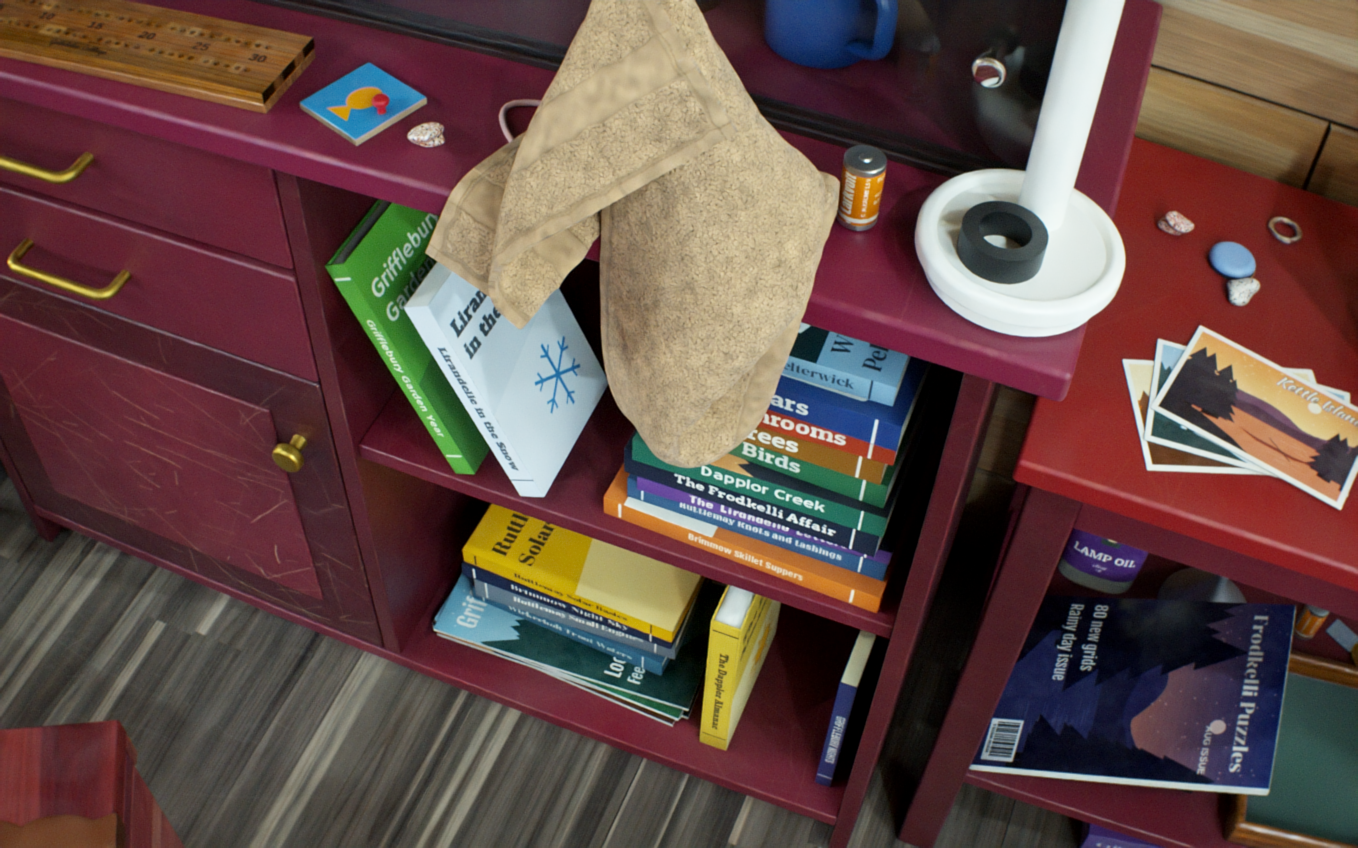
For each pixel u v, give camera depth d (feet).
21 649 5.053
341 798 4.740
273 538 4.530
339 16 3.335
